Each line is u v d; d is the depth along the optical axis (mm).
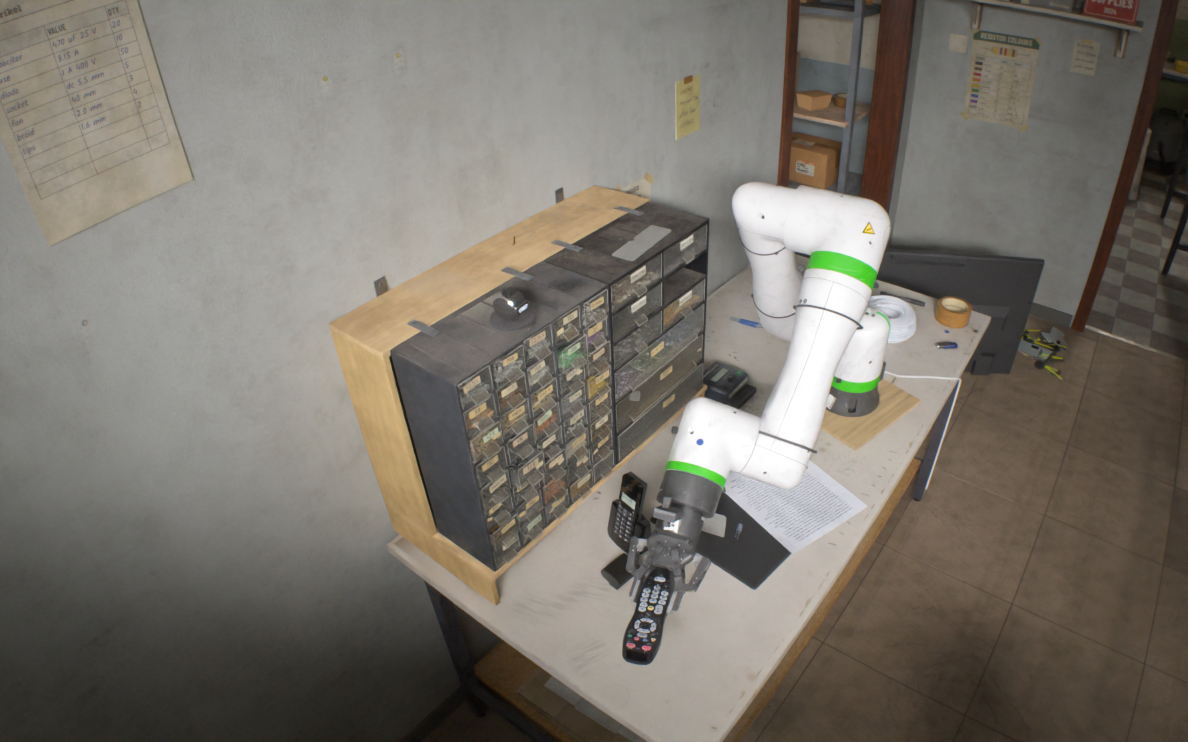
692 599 1282
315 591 1336
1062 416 2698
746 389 1750
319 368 1179
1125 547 2125
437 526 1316
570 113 1439
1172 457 2440
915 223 3536
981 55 2906
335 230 1111
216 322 999
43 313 792
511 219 1418
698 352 1595
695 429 1188
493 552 1225
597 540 1411
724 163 1997
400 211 1199
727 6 1739
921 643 1941
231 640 1203
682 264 1385
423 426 1137
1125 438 2556
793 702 1834
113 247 840
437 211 1263
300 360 1143
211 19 832
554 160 1453
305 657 1369
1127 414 2671
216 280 977
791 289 1518
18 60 666
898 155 3303
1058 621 1935
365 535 1397
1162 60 2395
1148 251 3852
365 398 1205
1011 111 2941
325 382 1198
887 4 2861
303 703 1405
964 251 3427
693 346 1596
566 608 1281
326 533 1312
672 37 1609
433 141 1199
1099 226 2908
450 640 1616
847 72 3374
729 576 1319
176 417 994
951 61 3012
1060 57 2682
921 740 1696
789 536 1382
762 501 1464
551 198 1488
